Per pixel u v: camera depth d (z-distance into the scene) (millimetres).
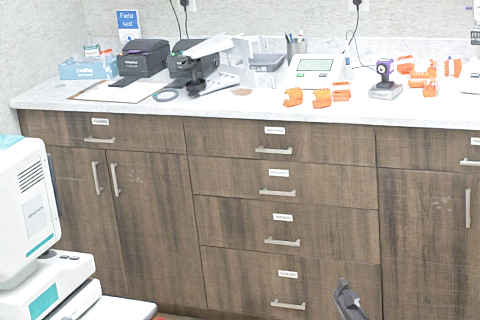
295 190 3039
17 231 1946
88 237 3506
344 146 2907
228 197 3169
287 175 3033
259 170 3072
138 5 3706
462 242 2861
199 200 3221
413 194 2870
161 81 3404
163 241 3359
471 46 3180
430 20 3230
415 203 2878
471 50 3186
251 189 3114
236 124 3041
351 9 3332
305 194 3033
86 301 2165
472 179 2767
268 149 2991
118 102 3209
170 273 3403
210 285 3346
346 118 2845
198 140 3128
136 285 3497
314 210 3042
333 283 3120
